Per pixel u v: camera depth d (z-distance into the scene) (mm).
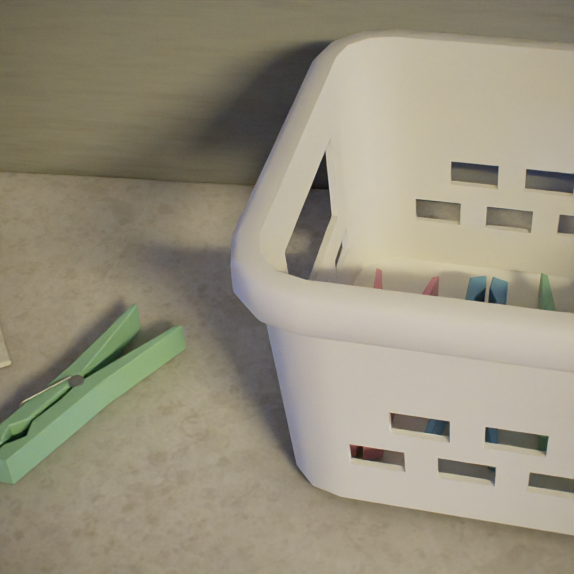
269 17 392
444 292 379
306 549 305
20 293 391
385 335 254
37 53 416
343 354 271
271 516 314
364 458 322
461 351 251
